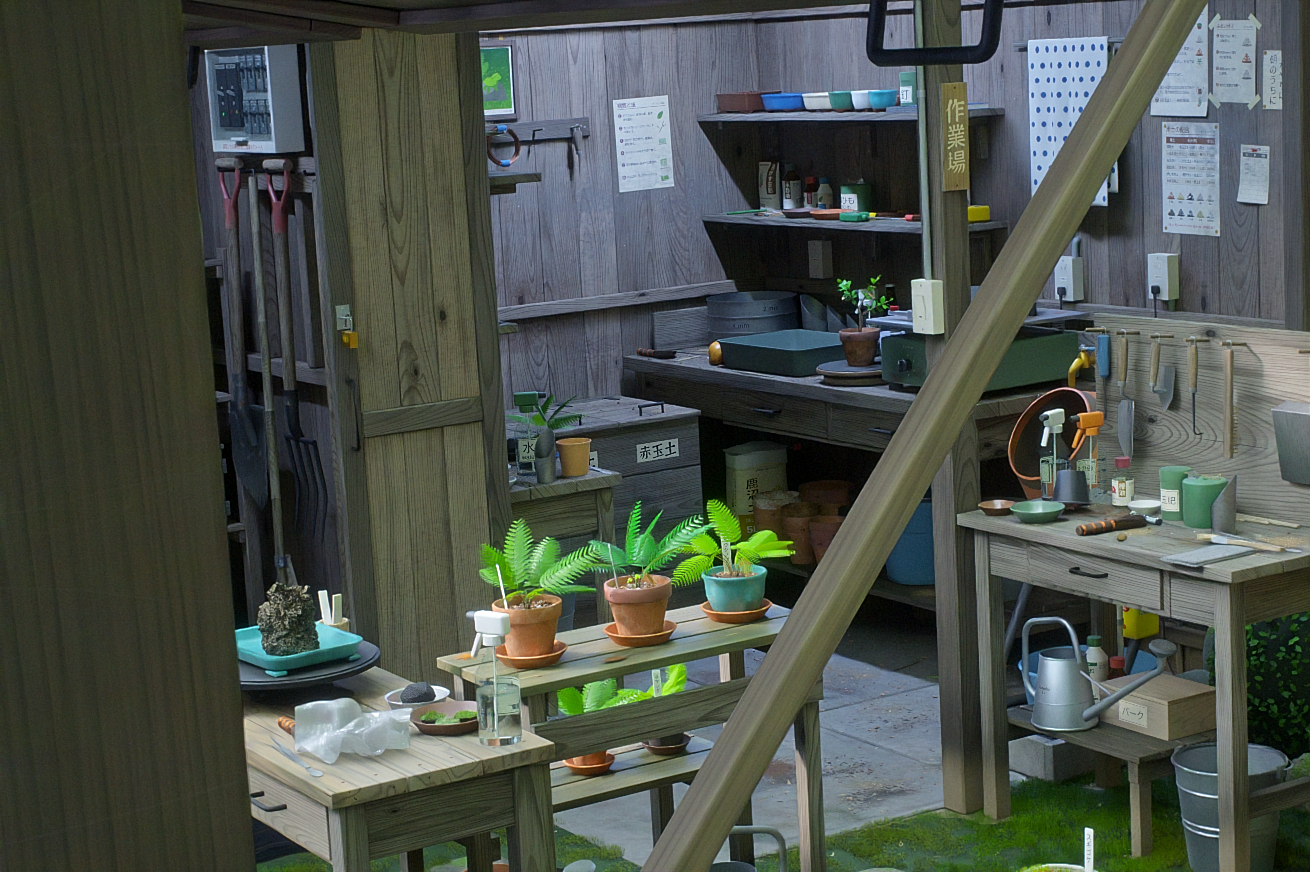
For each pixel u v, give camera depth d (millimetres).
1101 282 6846
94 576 628
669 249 8022
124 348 625
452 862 5569
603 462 7344
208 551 644
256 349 6869
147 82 621
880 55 1350
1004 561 5507
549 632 4185
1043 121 6866
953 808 5724
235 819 656
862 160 7711
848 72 7710
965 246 5511
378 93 5634
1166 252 6612
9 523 614
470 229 5791
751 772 765
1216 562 4947
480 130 5774
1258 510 5345
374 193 5654
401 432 5753
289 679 4104
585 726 4129
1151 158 6613
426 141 5711
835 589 776
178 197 629
